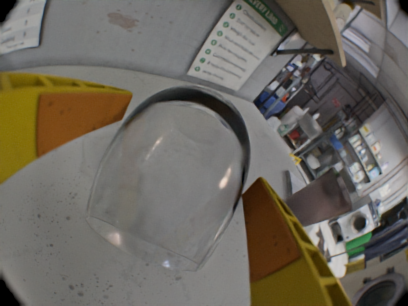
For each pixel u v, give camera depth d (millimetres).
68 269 73
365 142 1978
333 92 3379
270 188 66
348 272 883
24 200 74
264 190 62
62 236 92
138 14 219
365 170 1979
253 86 594
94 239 116
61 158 138
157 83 361
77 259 88
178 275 139
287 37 390
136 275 116
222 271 167
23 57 99
